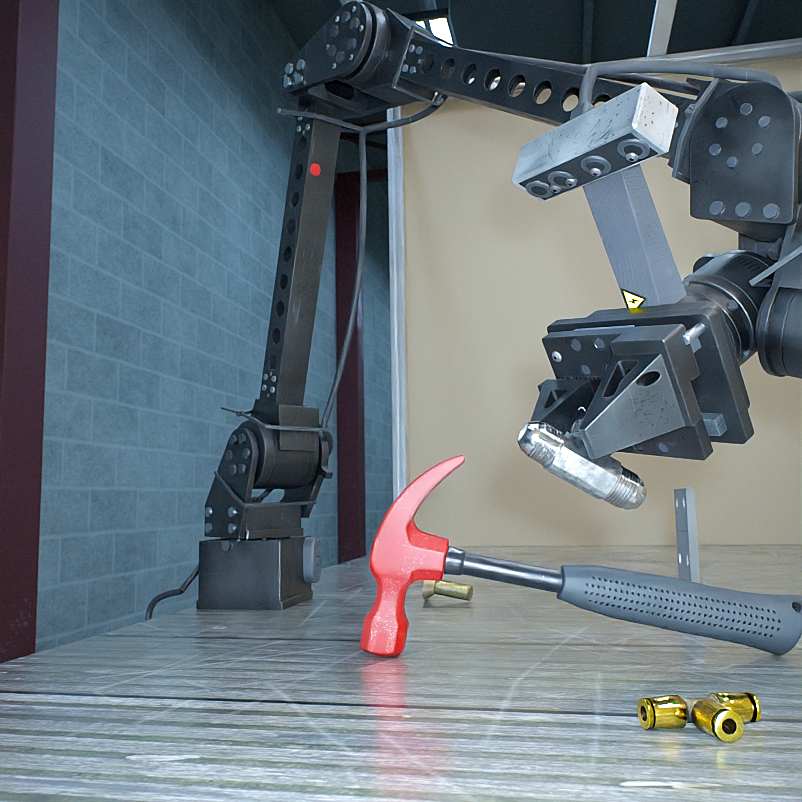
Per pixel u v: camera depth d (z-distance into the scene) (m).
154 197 5.233
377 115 9.816
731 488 1.619
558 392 0.426
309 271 0.786
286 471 0.782
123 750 0.339
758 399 1.628
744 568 1.106
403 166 1.846
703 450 0.385
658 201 1.716
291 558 0.801
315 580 0.836
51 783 0.301
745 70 0.432
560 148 0.407
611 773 0.301
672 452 0.401
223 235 6.284
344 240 9.396
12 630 3.364
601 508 1.667
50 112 3.767
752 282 0.413
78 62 4.455
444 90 0.631
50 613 4.017
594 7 7.721
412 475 1.758
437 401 1.765
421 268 1.808
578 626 0.640
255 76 7.108
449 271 1.794
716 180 0.432
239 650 0.563
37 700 0.429
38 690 0.452
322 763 0.318
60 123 4.269
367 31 0.671
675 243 1.699
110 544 4.565
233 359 6.373
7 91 3.542
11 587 3.369
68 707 0.413
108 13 4.780
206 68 6.105
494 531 1.707
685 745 0.333
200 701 0.421
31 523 3.511
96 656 0.550
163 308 5.288
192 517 5.568
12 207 3.476
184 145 5.688
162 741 0.351
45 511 4.012
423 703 0.408
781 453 1.608
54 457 4.100
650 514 1.646
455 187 1.814
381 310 11.677
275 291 0.797
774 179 0.409
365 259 10.847
